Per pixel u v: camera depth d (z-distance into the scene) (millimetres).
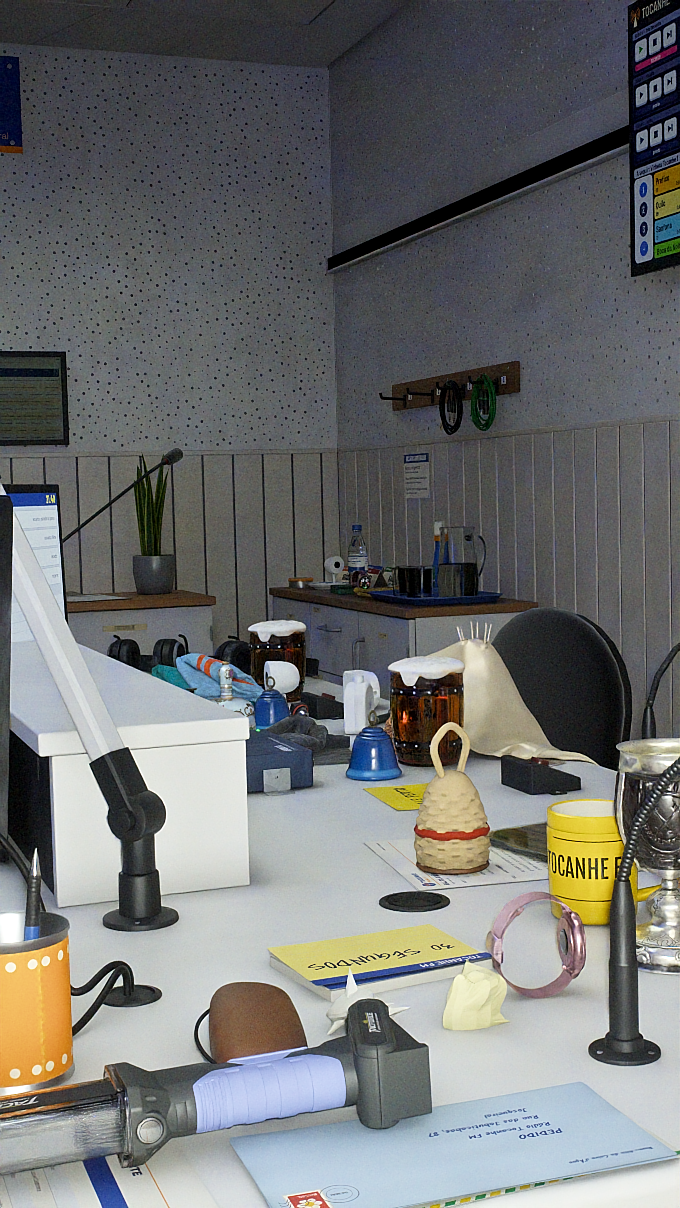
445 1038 1054
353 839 1666
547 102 4156
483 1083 972
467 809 1498
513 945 1264
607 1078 975
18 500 2723
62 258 5393
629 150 3627
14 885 1503
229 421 5643
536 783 1882
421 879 1482
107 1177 848
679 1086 959
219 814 1466
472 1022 1068
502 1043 1041
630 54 3601
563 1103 928
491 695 2206
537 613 2874
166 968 1226
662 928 1207
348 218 5584
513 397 4427
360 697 2376
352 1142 880
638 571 3830
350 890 1452
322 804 1858
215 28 5158
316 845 1642
